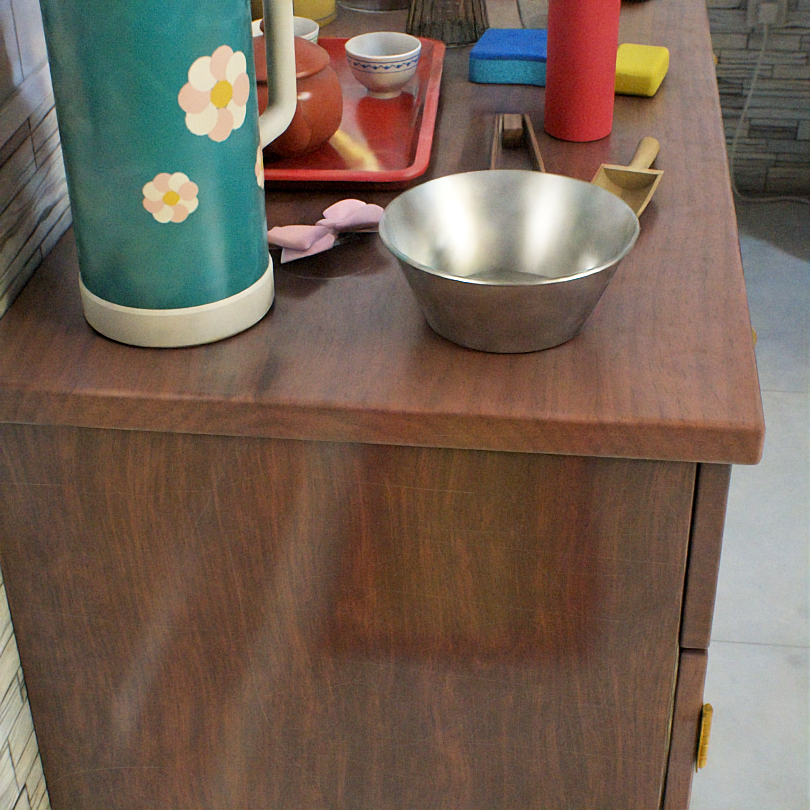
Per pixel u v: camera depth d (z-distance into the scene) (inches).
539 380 33.37
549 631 36.06
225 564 36.21
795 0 108.20
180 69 31.34
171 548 36.15
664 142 44.71
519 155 44.07
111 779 40.91
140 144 32.04
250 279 35.03
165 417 33.47
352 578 35.94
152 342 34.66
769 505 81.82
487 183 37.11
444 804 39.78
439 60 48.80
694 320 35.55
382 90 47.29
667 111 46.80
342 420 32.91
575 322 34.16
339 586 36.13
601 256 35.82
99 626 37.85
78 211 33.93
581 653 36.31
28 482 35.60
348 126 45.69
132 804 41.36
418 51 46.89
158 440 34.43
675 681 36.88
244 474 34.65
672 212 40.60
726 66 111.48
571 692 37.04
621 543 34.35
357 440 33.16
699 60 50.66
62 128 33.04
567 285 32.63
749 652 71.86
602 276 33.25
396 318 35.88
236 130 32.96
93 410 33.62
